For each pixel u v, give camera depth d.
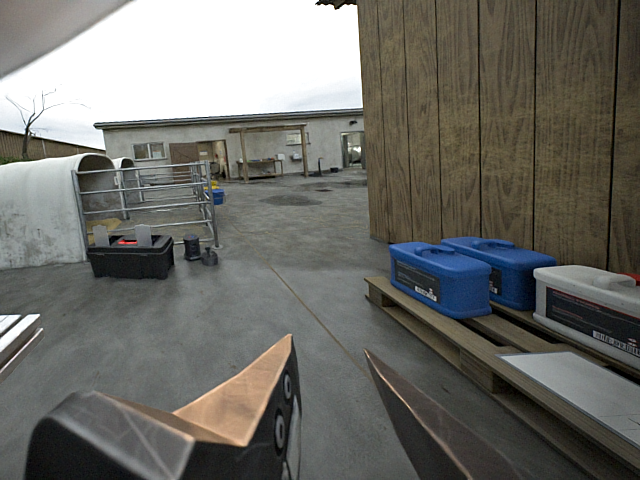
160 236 1.442
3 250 1.592
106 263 1.344
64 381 0.703
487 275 0.712
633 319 0.520
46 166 1.705
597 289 0.564
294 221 2.225
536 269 0.671
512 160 0.905
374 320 0.858
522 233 0.906
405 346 0.736
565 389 0.492
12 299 1.194
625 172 0.678
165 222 2.560
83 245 1.619
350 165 10.424
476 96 0.983
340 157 7.573
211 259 1.394
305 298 1.020
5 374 0.185
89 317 1.000
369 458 0.475
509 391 0.564
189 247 1.498
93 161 2.496
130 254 1.277
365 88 1.532
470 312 0.711
